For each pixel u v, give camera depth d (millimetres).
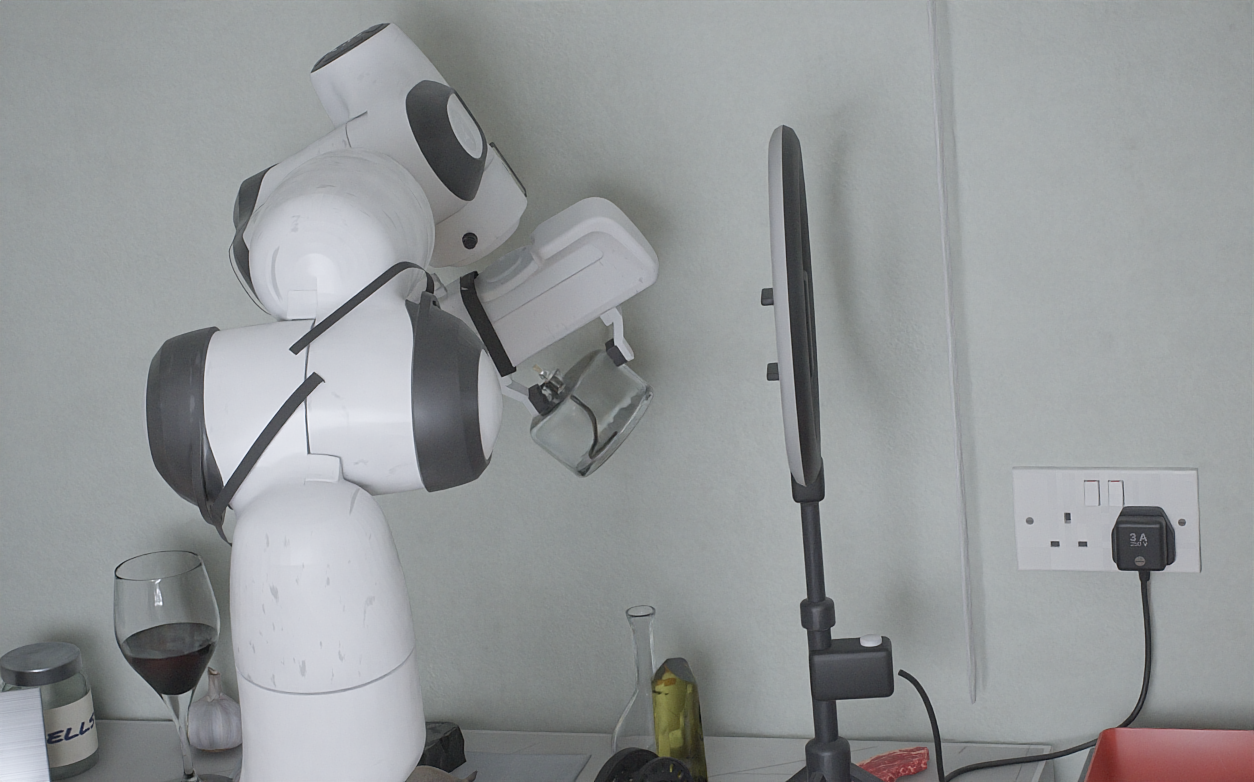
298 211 2191
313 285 2186
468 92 2860
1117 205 2749
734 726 2972
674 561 2940
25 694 2868
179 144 2940
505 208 2621
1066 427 2815
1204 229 2737
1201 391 2777
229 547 3045
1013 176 2763
